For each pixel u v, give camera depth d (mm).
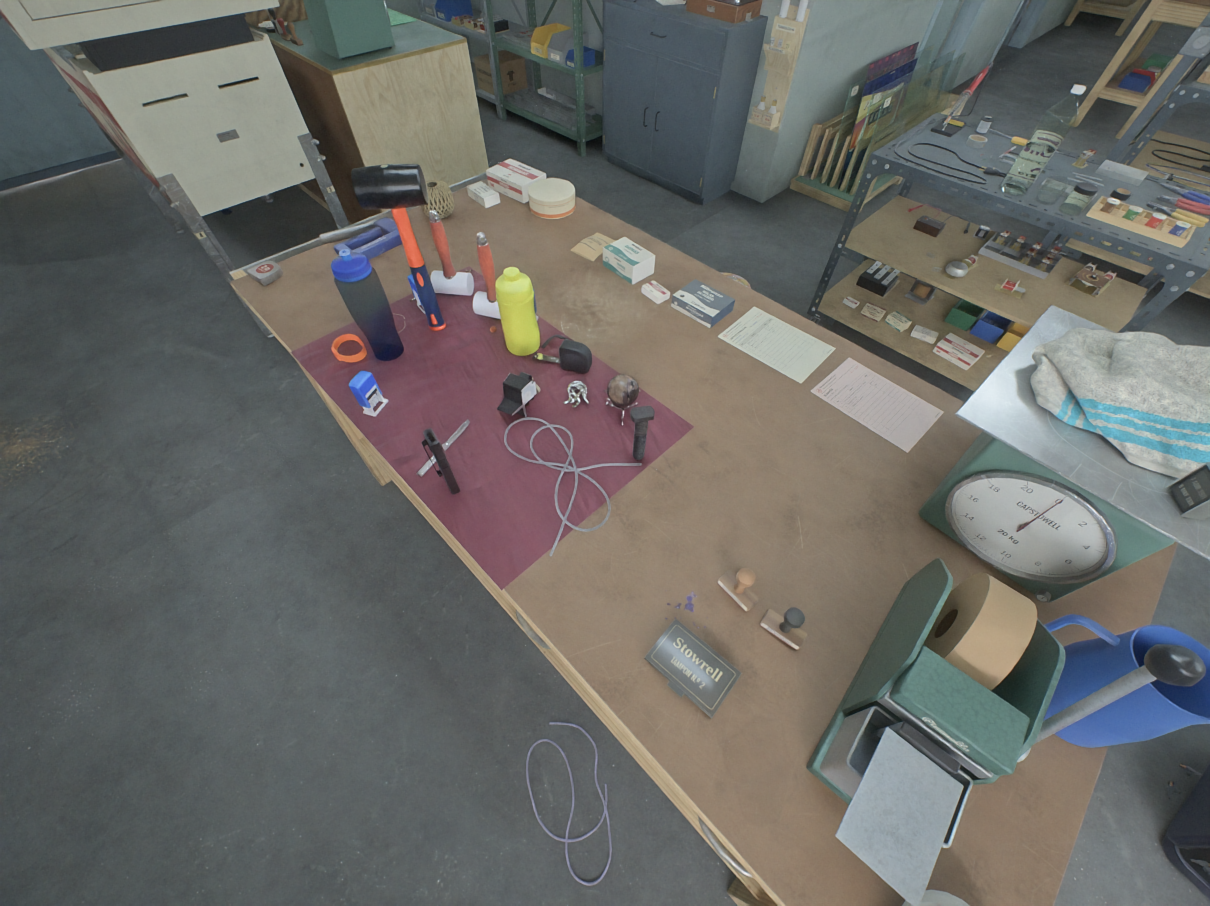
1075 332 709
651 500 845
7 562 1662
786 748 628
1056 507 651
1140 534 596
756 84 2777
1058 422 633
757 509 836
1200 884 1179
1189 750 1369
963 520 766
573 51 3170
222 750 1346
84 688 1435
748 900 1021
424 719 1396
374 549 1704
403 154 2311
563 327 1113
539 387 999
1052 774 614
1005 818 588
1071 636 715
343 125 2150
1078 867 1217
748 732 638
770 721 646
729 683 662
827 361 1055
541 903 1168
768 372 1033
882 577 766
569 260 1270
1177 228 1432
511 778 1315
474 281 1210
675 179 3114
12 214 2985
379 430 928
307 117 2397
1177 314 2521
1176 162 2423
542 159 3495
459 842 1234
